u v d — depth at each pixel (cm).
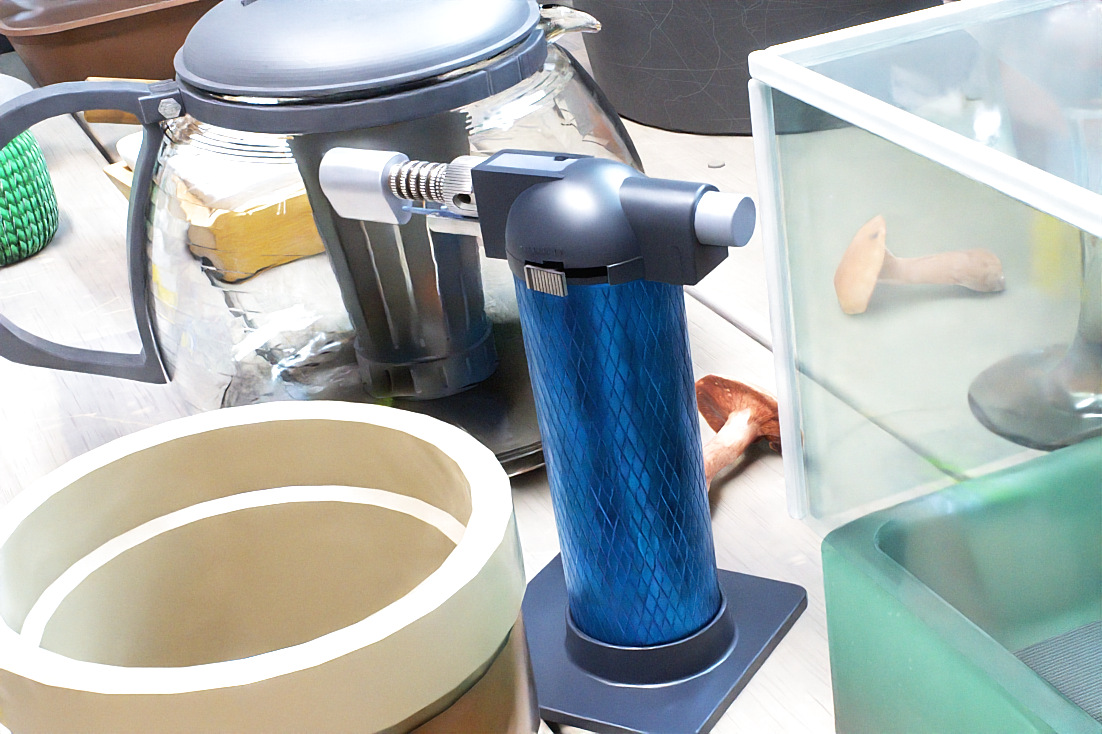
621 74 84.4
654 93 83.4
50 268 77.9
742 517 53.8
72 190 86.5
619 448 42.9
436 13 52.0
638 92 84.1
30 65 97.4
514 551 33.0
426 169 43.2
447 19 51.9
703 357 63.4
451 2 52.5
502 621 32.3
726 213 39.3
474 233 43.3
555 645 48.4
